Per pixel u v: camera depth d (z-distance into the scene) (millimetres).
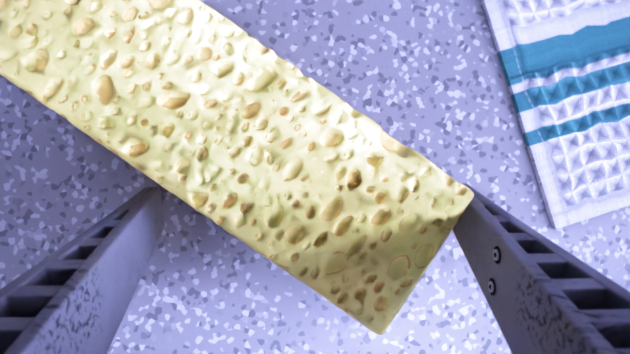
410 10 203
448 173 199
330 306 192
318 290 112
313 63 198
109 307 99
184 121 112
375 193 115
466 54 203
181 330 186
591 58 205
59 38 111
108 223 112
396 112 199
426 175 117
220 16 115
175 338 186
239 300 189
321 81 197
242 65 114
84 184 187
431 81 201
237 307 189
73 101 110
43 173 186
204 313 188
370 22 201
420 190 116
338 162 115
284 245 112
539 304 85
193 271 188
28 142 186
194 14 114
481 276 113
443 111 201
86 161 187
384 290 113
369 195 115
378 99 199
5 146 185
